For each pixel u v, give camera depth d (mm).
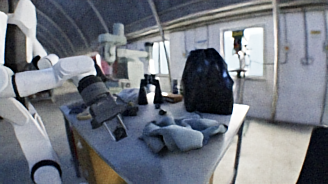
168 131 435
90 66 423
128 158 453
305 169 312
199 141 432
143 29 3771
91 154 834
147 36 4392
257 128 2062
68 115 877
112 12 4167
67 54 9580
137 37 4699
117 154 474
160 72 4227
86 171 997
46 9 6040
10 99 378
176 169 395
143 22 3659
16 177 936
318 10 1594
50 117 2734
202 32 3141
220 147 497
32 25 413
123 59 2716
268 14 2165
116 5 3861
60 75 365
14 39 361
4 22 266
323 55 1657
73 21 5946
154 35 4181
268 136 1766
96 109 392
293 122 2050
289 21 1968
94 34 5636
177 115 881
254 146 1581
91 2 4143
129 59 2709
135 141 570
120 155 469
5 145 1412
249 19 2435
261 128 2043
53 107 3525
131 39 4938
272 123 2161
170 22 3220
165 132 447
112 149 505
